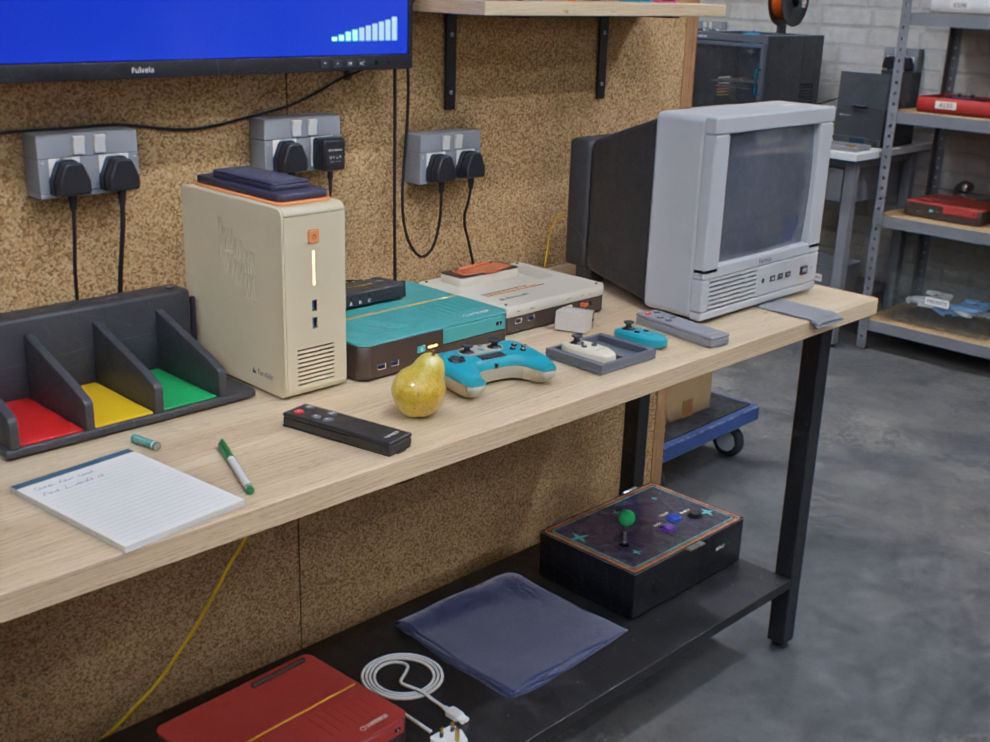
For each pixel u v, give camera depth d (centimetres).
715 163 187.3
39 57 146.1
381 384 163.0
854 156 418.7
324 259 153.6
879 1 461.7
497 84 216.9
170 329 157.2
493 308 181.7
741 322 199.1
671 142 192.0
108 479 128.2
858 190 441.8
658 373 172.0
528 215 232.0
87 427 139.2
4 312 160.7
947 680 233.4
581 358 171.9
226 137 178.8
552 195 235.7
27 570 109.7
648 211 200.0
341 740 172.8
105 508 121.3
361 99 195.3
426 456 140.9
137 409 146.1
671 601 226.1
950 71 447.1
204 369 153.1
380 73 196.8
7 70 143.6
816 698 226.0
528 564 238.6
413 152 203.4
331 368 162.2
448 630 212.3
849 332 470.2
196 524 119.9
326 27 175.6
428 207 212.3
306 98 186.8
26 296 162.4
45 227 161.9
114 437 141.5
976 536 296.1
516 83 220.4
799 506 231.2
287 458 137.1
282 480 131.1
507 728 186.0
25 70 145.2
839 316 205.6
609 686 198.0
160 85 168.8
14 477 129.5
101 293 170.4
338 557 218.1
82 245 166.4
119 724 186.5
